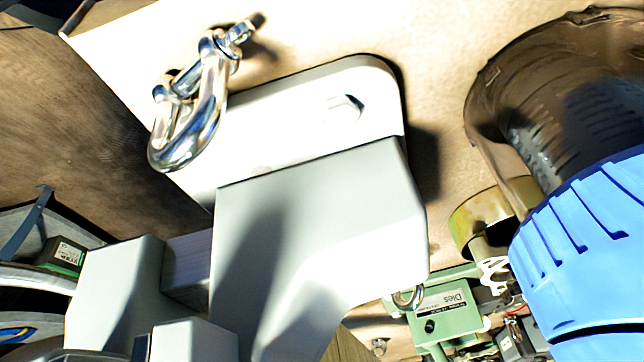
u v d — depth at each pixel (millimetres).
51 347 369
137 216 1710
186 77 135
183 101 142
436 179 243
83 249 1626
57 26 894
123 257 180
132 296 164
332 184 168
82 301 170
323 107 157
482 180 252
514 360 751
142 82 149
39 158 1308
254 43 143
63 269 1492
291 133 167
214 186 191
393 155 168
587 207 104
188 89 139
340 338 2447
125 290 167
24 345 383
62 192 1485
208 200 200
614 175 100
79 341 156
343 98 151
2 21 933
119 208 1637
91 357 123
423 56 160
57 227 1482
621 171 99
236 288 149
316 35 144
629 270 92
